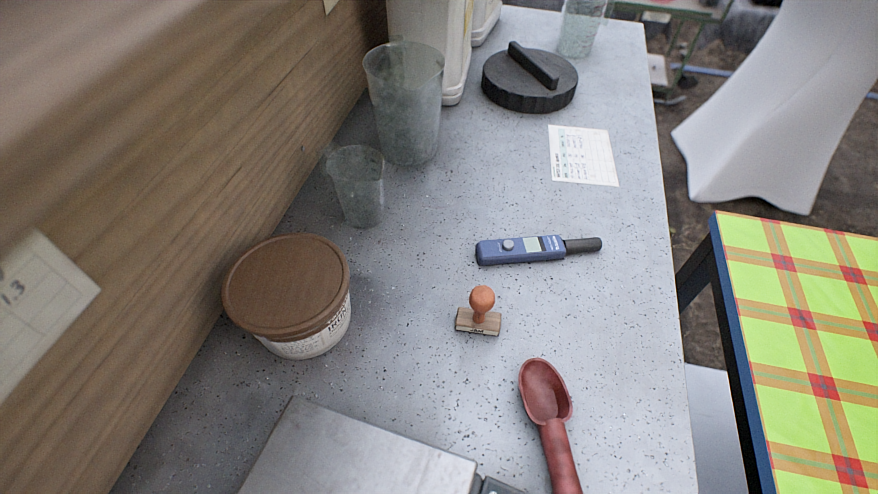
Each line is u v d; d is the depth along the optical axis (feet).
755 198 6.228
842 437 1.674
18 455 0.981
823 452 1.637
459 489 1.136
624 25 3.316
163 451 1.351
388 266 1.826
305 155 2.074
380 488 1.132
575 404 1.487
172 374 1.450
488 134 2.406
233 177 1.569
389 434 1.217
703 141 6.232
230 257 1.646
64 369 1.059
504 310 1.712
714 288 2.338
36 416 1.010
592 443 1.409
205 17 0.471
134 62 0.398
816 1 4.357
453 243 1.914
